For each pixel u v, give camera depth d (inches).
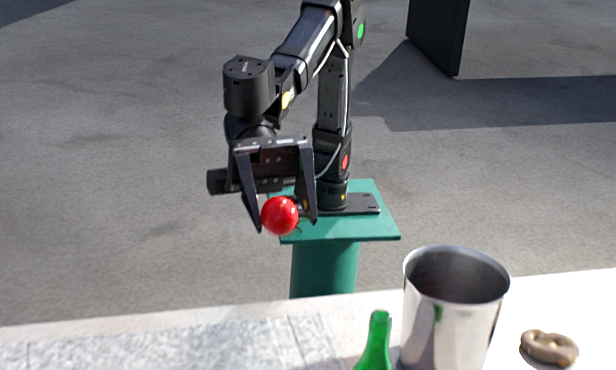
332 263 64.42
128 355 47.71
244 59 45.44
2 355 46.98
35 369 46.17
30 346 47.81
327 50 53.54
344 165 62.14
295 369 47.65
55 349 47.73
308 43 50.61
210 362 47.67
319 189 63.52
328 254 64.01
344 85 58.05
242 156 42.48
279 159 43.63
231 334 50.00
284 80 48.34
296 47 50.30
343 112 59.25
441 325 44.71
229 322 50.99
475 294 49.21
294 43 50.69
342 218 63.67
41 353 47.35
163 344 48.77
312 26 51.56
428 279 49.38
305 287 65.94
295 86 49.94
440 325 44.73
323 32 51.60
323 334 50.60
